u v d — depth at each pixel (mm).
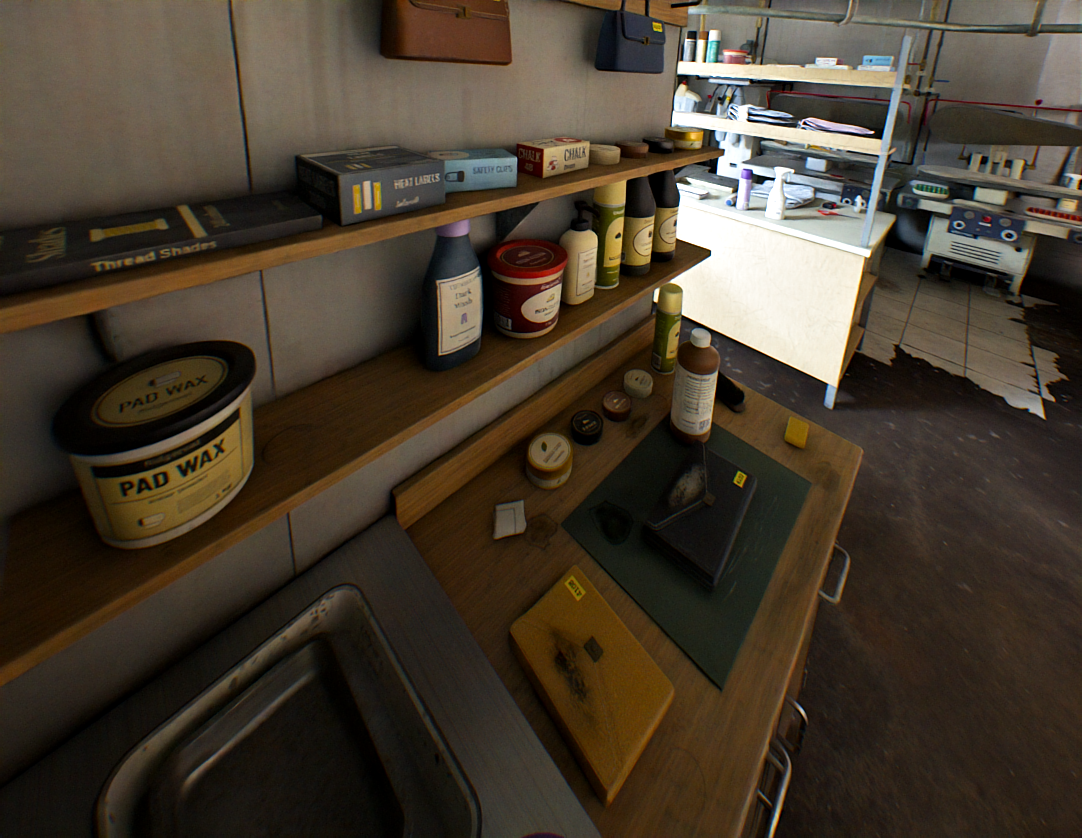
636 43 826
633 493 811
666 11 1007
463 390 591
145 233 364
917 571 1496
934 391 2396
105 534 377
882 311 3203
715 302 2566
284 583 614
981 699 1191
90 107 395
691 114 2620
